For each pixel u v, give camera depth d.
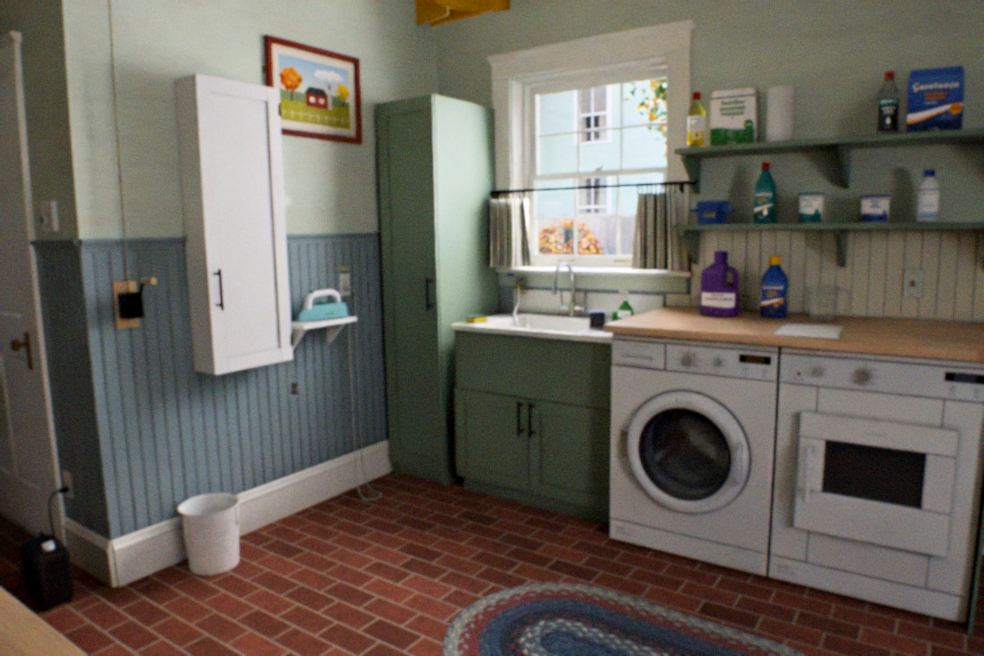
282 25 3.093
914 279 2.756
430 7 2.070
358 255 3.593
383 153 3.582
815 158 2.932
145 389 2.668
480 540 3.008
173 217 2.724
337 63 3.375
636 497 2.873
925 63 2.650
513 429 3.321
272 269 2.968
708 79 3.148
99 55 2.430
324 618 2.397
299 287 3.281
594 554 2.855
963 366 2.142
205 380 2.890
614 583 2.614
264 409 3.155
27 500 3.058
